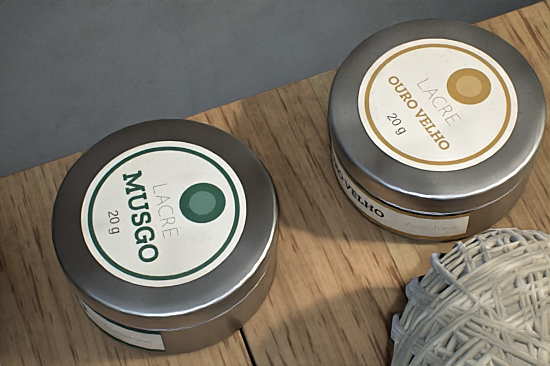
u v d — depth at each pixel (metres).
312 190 0.449
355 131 0.421
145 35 0.968
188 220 0.405
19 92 0.970
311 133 0.461
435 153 0.415
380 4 1.045
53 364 0.418
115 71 0.991
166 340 0.407
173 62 1.008
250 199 0.408
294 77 1.087
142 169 0.415
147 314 0.389
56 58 0.952
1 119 0.989
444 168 0.412
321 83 0.473
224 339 0.420
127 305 0.391
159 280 0.394
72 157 0.459
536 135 0.418
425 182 0.410
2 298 0.431
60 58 0.954
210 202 0.408
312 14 1.023
